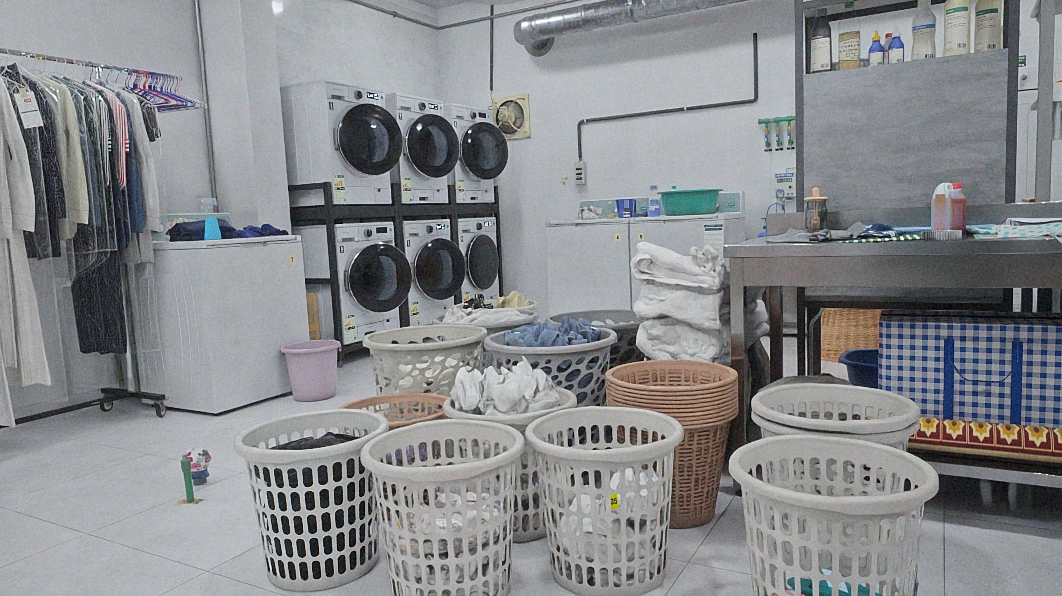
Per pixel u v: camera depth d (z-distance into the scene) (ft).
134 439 11.409
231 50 15.313
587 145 21.025
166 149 15.123
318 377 13.247
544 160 21.772
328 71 19.041
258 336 13.223
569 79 21.067
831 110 9.289
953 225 7.488
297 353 13.049
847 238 7.809
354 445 6.260
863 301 9.368
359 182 16.852
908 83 8.831
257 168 15.458
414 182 18.607
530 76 21.682
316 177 16.316
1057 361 7.121
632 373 8.033
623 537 5.899
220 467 9.857
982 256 6.636
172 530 7.841
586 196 21.225
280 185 16.000
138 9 14.563
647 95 19.969
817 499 4.608
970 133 8.575
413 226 18.566
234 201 15.808
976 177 8.596
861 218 9.069
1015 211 8.270
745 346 7.846
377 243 16.771
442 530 5.844
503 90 22.193
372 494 6.631
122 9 14.280
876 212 8.977
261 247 13.260
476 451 7.288
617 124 20.497
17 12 12.664
